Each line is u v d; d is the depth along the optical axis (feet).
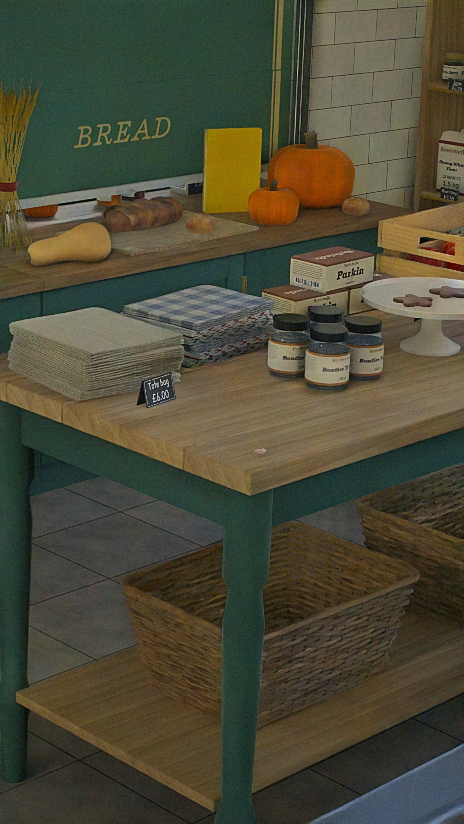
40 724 11.497
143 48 16.982
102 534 14.566
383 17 19.345
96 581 13.670
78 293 14.982
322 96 18.972
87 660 12.389
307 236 16.756
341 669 10.579
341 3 18.831
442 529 12.571
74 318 10.075
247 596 8.985
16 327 9.858
